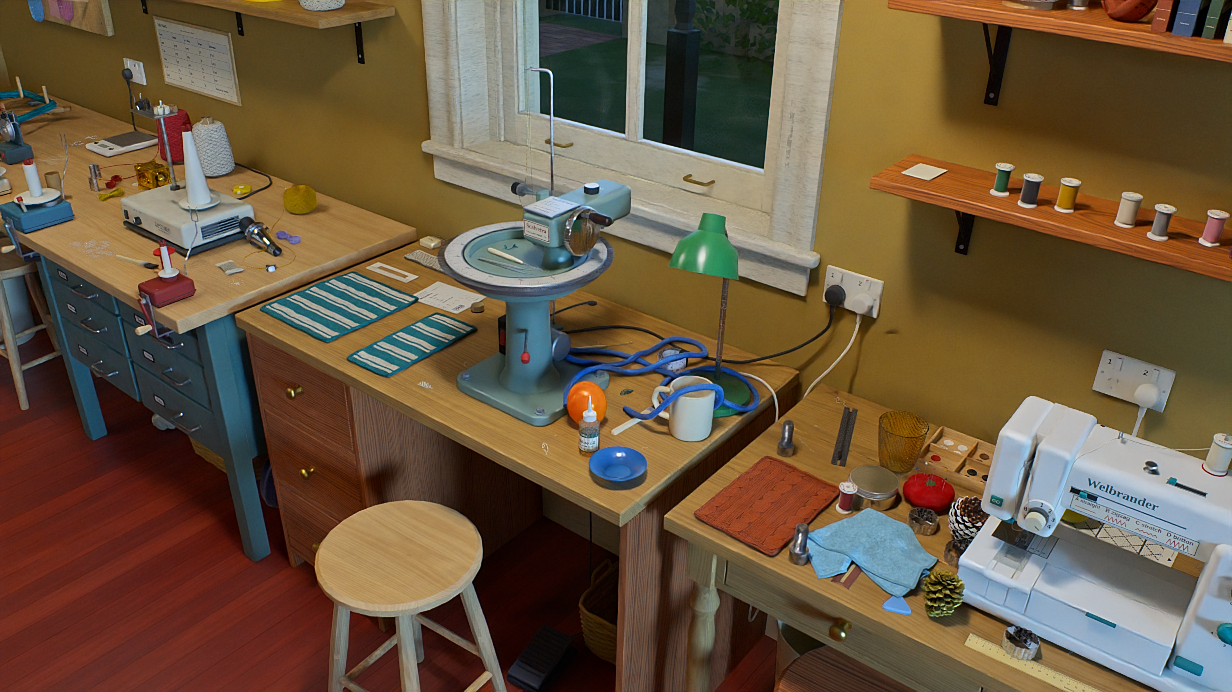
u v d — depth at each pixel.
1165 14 1.239
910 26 1.623
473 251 1.818
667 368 1.990
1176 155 1.445
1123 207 1.417
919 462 1.727
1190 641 1.247
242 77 2.906
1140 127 1.462
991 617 1.418
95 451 2.975
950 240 1.725
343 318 2.158
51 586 2.457
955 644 1.370
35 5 3.474
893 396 1.921
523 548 2.641
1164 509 1.218
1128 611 1.308
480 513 2.521
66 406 3.191
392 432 2.163
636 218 2.140
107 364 2.708
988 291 1.716
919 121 1.677
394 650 2.311
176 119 2.962
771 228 1.933
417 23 2.352
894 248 1.799
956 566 1.510
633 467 1.688
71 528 2.657
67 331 2.815
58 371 3.384
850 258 1.864
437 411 1.849
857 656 1.513
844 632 1.475
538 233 1.707
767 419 1.957
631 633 1.775
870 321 1.889
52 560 2.542
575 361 1.965
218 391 2.300
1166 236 1.389
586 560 2.606
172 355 2.402
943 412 1.865
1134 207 1.409
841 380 1.984
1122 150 1.491
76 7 3.336
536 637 2.279
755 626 2.305
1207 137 1.410
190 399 2.439
